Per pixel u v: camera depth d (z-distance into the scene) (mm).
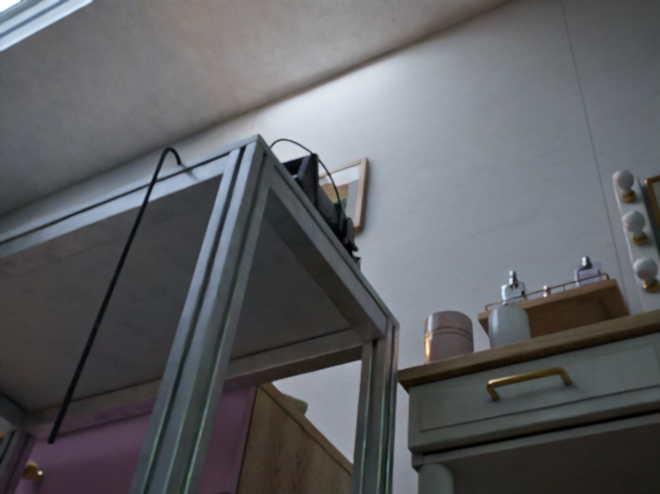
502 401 1003
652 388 915
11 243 1065
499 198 2000
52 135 3255
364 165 2365
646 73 2039
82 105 3125
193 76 2974
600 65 2157
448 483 1008
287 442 1342
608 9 2315
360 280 1073
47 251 1030
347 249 1678
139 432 1351
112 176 3296
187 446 641
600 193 1836
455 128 2299
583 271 1554
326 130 2664
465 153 2195
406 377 1096
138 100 3081
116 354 1259
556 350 1014
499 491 1063
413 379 1091
